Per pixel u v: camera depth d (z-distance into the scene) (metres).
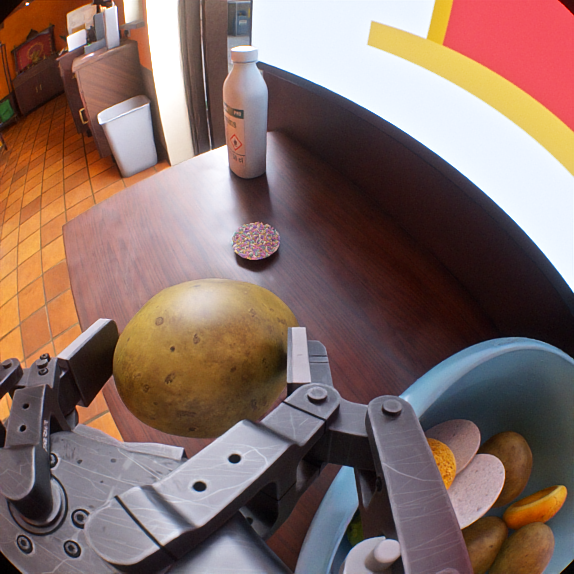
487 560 0.115
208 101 1.297
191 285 0.121
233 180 0.426
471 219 0.297
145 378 0.092
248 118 0.337
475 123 0.182
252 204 0.400
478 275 0.324
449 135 0.212
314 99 0.404
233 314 0.109
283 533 0.199
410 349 0.303
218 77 1.194
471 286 0.342
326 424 0.066
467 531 0.160
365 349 0.301
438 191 0.319
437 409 0.210
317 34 0.249
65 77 1.217
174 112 1.275
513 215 0.196
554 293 0.229
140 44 0.988
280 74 0.345
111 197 0.402
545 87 0.106
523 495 0.186
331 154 0.449
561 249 0.164
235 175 0.433
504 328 0.316
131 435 0.235
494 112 0.161
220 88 1.256
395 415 0.064
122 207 0.390
